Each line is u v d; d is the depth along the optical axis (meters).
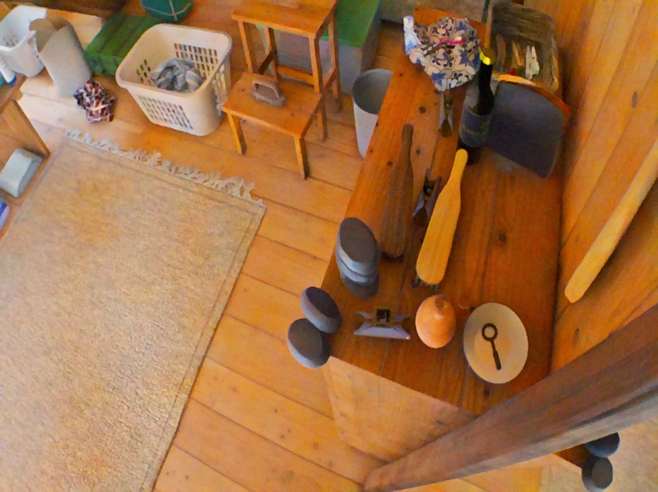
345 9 1.900
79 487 1.290
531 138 0.725
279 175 1.846
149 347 1.521
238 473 1.315
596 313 0.477
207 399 1.431
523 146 0.746
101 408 1.420
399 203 0.720
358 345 0.651
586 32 0.737
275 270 1.642
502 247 0.708
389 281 0.695
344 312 0.677
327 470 1.308
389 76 1.730
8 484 1.286
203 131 1.961
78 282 1.667
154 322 1.566
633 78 0.470
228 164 1.896
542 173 0.759
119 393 1.444
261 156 1.902
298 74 1.940
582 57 0.745
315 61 1.592
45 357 1.518
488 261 0.698
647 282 0.358
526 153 0.752
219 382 1.457
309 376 1.451
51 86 2.328
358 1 1.925
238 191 1.815
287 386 1.440
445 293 0.679
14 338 1.561
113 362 1.500
